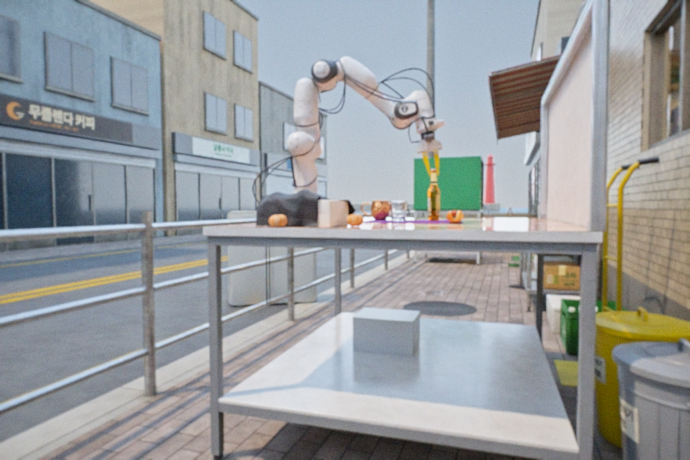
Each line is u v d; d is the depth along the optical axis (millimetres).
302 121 2086
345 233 1491
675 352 1395
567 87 1931
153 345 2269
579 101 1676
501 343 2342
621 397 1433
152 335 2262
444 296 4767
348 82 2068
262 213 1684
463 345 2311
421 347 2280
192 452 1748
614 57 3670
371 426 1505
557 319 3355
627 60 3267
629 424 1387
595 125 1262
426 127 1978
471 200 7242
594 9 1267
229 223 2894
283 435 1876
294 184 2085
